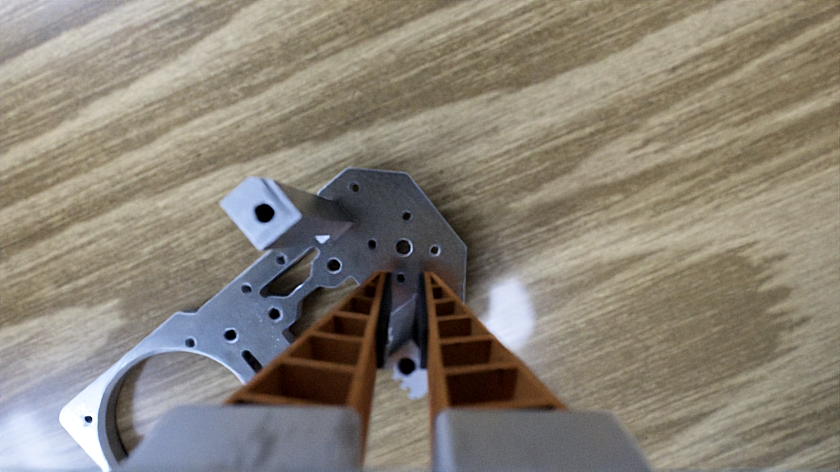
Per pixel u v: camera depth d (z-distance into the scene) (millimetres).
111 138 133
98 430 134
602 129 129
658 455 137
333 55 129
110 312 137
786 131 127
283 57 129
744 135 128
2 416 141
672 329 133
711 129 128
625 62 127
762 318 132
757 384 134
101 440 135
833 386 134
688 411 136
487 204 131
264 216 76
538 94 128
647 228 131
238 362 131
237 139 132
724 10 125
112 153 133
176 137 132
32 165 134
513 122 129
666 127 128
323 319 72
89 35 130
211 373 138
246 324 130
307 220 78
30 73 132
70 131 133
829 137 127
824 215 129
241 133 131
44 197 135
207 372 138
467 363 68
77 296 137
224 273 135
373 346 69
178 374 139
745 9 125
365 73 129
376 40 128
